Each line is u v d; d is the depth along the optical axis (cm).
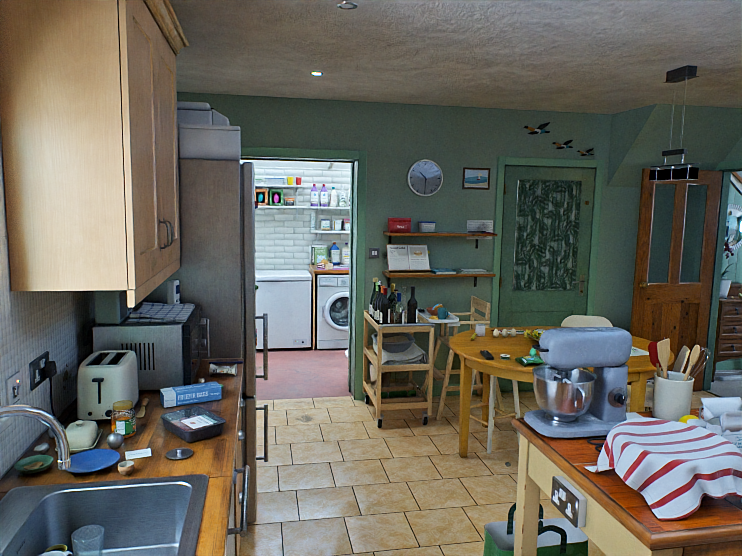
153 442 181.3
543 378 194.3
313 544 283.6
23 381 172.3
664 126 464.1
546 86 389.3
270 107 447.6
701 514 146.7
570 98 431.4
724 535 139.6
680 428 167.7
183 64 344.7
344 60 327.6
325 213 693.2
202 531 133.4
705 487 144.1
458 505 322.8
